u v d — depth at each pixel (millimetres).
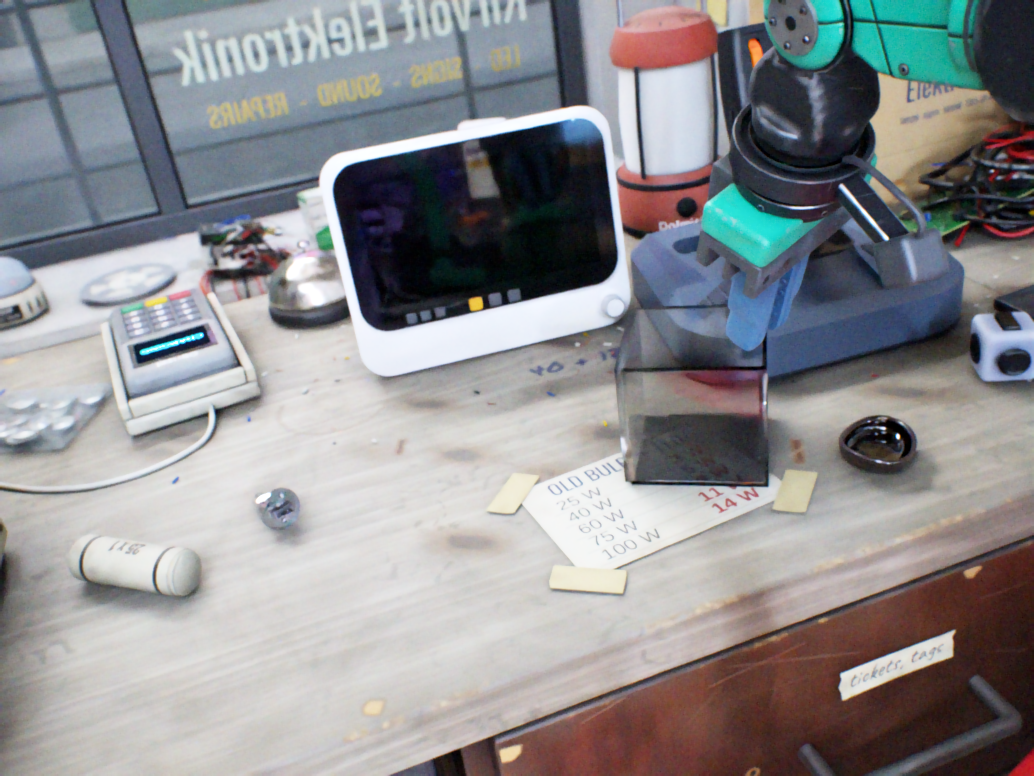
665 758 503
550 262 708
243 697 455
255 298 889
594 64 2244
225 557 551
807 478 540
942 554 505
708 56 816
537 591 490
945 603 525
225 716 446
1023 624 556
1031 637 564
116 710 459
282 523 565
